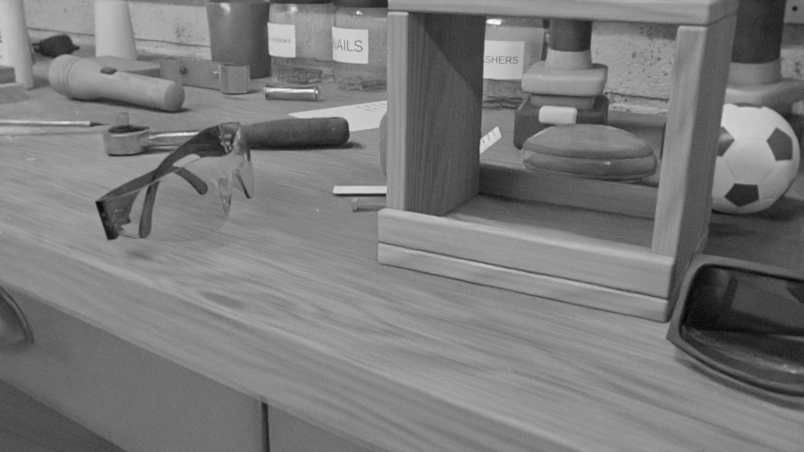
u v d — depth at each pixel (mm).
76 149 665
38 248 458
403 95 403
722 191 486
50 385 613
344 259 434
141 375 532
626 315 371
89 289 436
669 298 362
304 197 542
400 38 394
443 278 410
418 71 409
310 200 536
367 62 919
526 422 286
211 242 457
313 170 609
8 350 641
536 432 282
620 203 471
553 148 549
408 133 410
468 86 469
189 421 511
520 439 287
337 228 483
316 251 445
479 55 476
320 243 458
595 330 356
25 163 620
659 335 352
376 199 540
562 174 541
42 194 543
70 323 570
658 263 355
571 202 485
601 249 368
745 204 488
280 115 810
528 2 360
